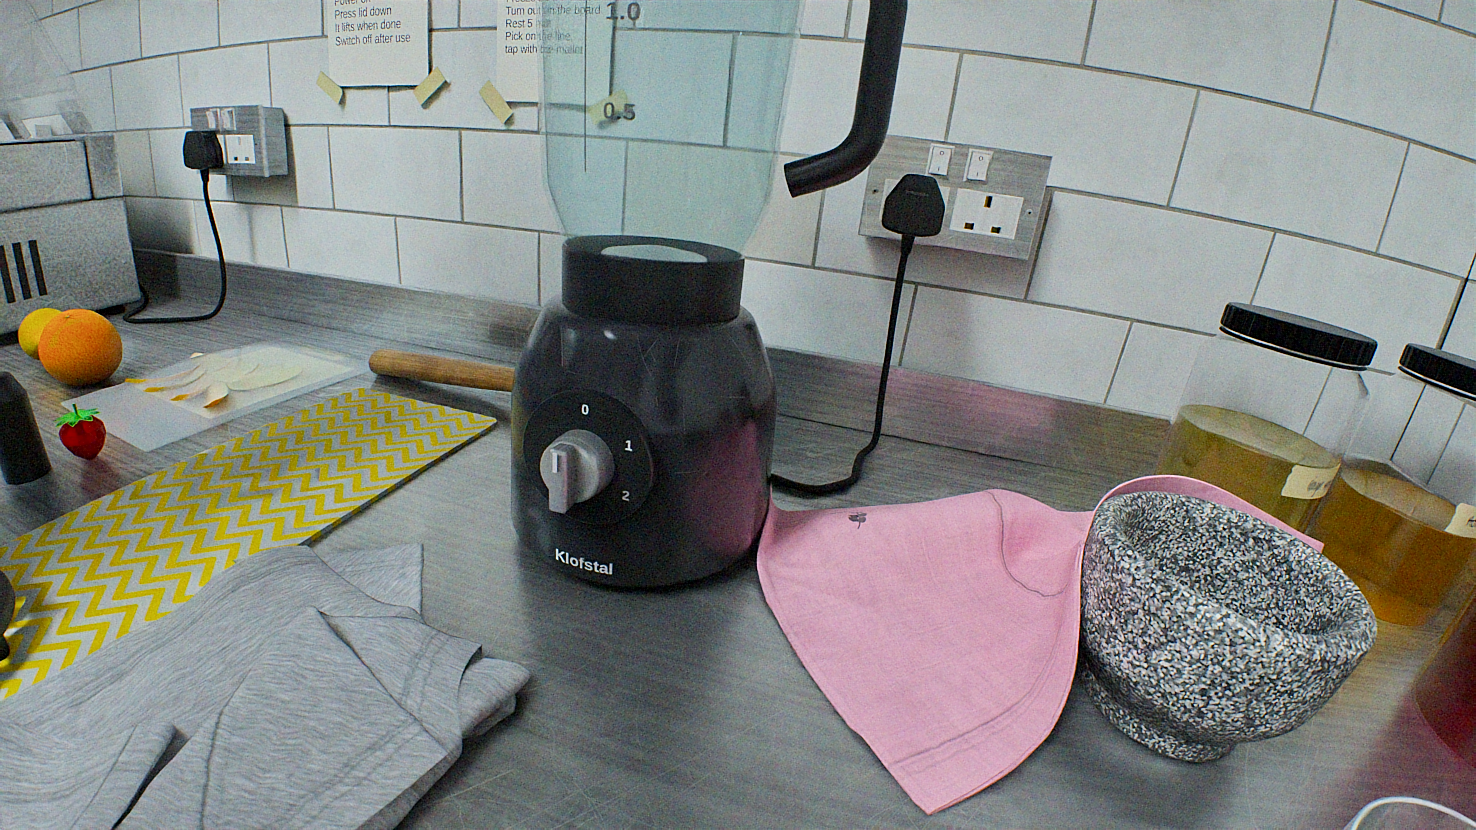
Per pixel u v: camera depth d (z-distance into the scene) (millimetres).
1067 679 246
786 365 567
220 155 635
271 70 630
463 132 600
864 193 487
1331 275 443
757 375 317
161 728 177
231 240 740
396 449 431
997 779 225
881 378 526
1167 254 477
